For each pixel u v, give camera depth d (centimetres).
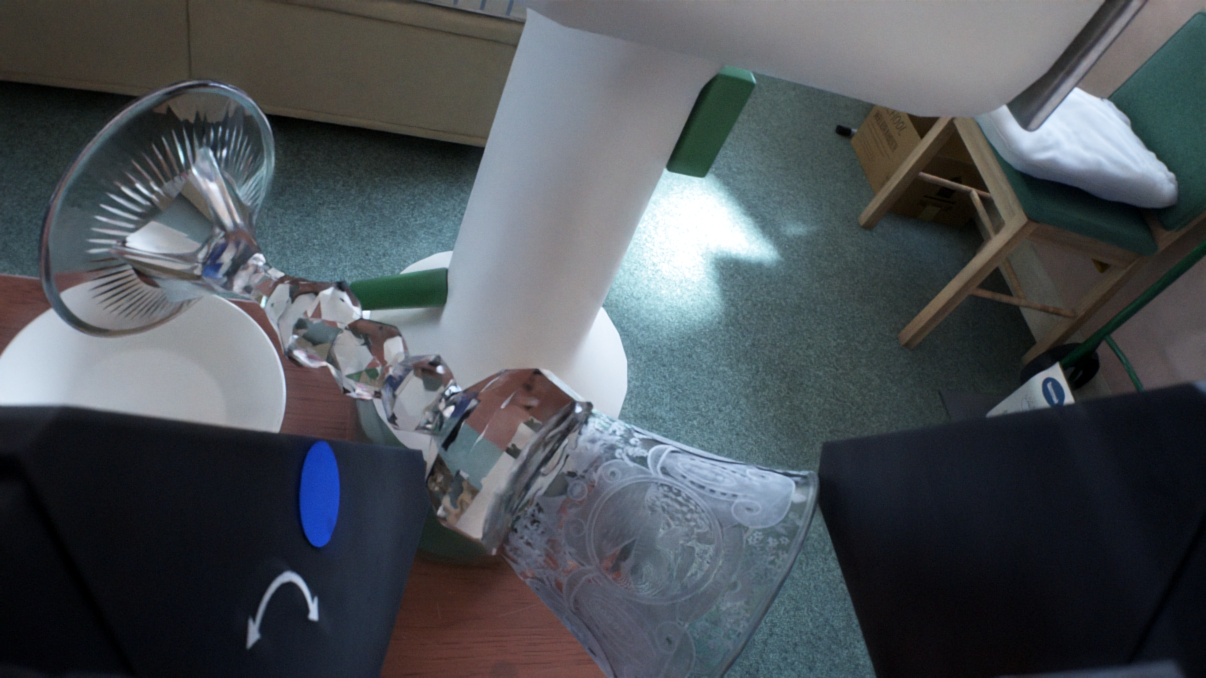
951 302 169.1
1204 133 147.7
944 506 7.9
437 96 154.8
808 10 11.3
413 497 12.5
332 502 8.8
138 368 29.2
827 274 188.6
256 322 33.1
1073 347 172.6
